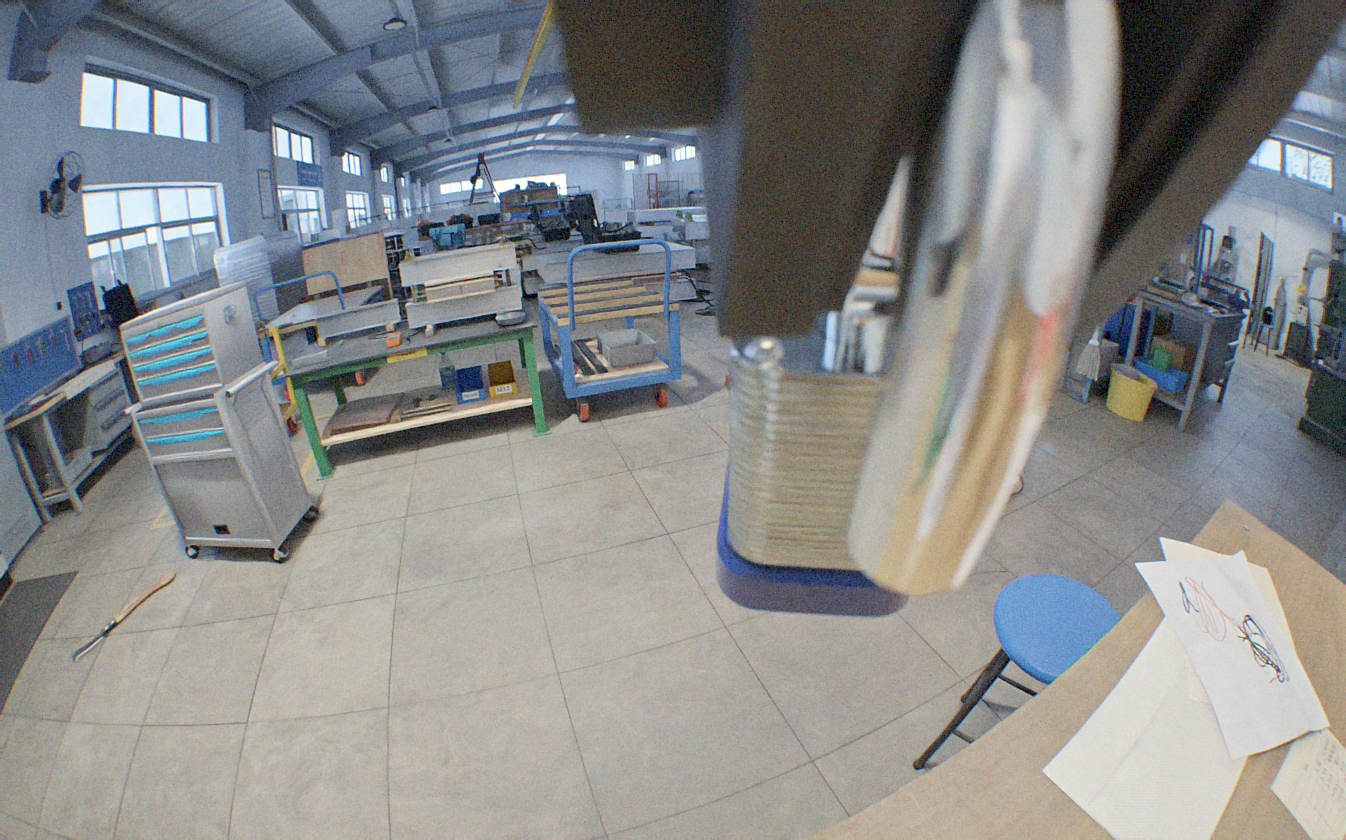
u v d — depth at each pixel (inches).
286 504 69.40
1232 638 12.43
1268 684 9.65
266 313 211.06
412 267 91.45
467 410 101.84
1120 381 102.81
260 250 197.08
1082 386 116.03
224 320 55.02
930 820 10.62
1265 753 7.53
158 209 148.12
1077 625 29.95
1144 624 14.93
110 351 108.71
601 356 119.39
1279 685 9.23
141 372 52.73
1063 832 9.03
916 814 10.88
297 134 338.30
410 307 94.52
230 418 56.58
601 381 105.84
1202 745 9.29
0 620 35.67
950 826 10.30
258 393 63.50
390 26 161.90
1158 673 12.66
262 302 207.96
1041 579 34.87
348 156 515.55
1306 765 5.80
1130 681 12.82
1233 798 6.99
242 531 64.29
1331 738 5.70
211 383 55.69
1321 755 5.55
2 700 22.84
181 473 58.67
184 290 170.13
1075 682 13.57
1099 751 10.91
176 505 61.04
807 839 10.76
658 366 111.30
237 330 58.20
